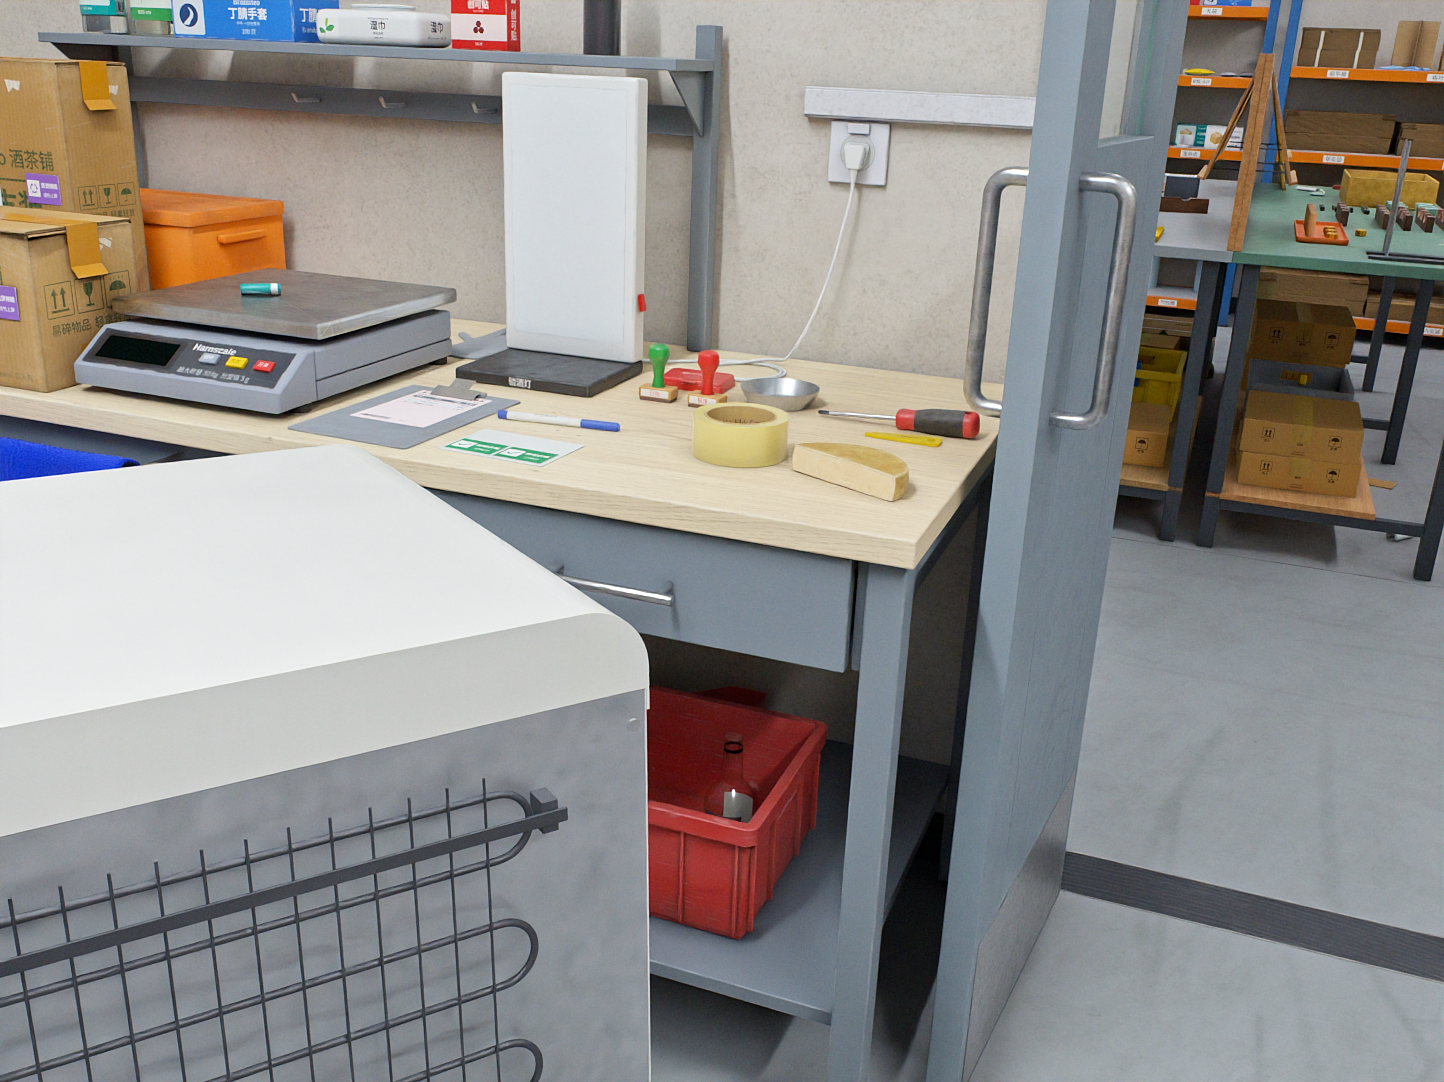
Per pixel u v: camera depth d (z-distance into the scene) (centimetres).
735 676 221.0
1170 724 265.6
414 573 84.5
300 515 97.0
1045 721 169.5
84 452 155.6
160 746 66.7
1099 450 167.3
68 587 81.6
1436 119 657.8
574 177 177.5
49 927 66.1
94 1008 68.3
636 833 83.6
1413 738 263.9
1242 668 291.8
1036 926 193.8
